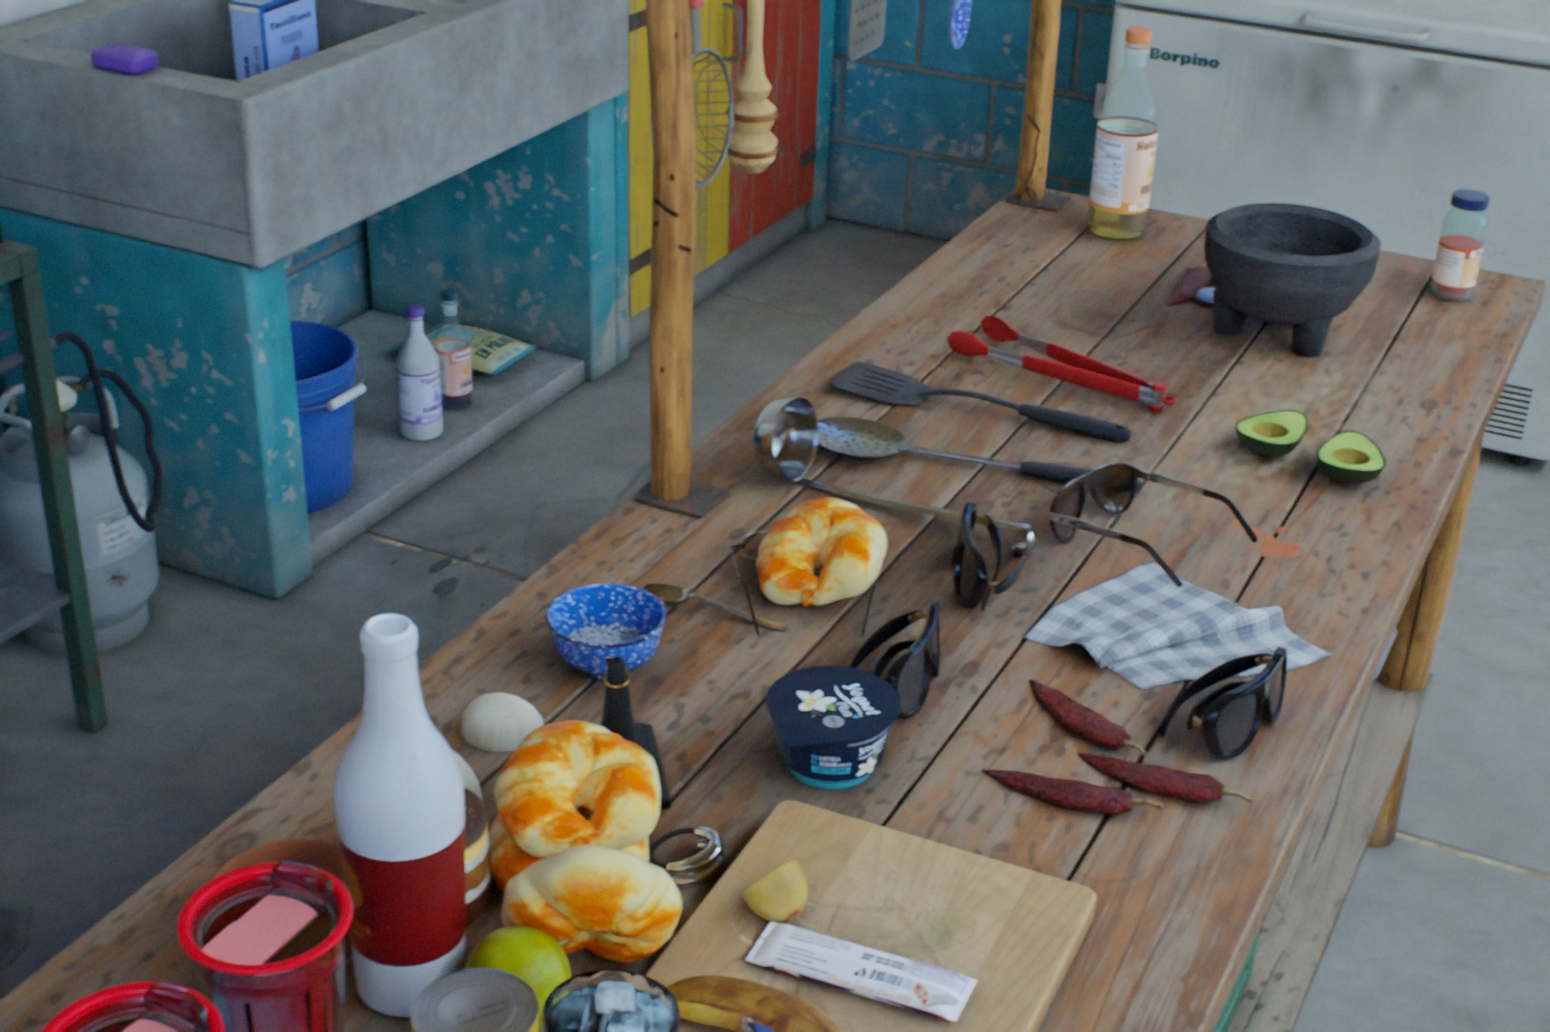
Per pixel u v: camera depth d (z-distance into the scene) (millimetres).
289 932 1204
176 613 3438
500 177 4194
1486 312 2515
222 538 3479
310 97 3185
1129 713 1703
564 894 1327
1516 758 3182
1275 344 2406
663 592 1844
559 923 1340
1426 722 3264
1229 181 4076
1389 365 2362
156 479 3324
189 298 3276
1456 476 2115
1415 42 3760
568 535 3720
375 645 1238
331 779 1586
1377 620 1850
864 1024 1329
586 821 1437
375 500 3714
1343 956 2753
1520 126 3783
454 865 1315
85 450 3246
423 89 3450
